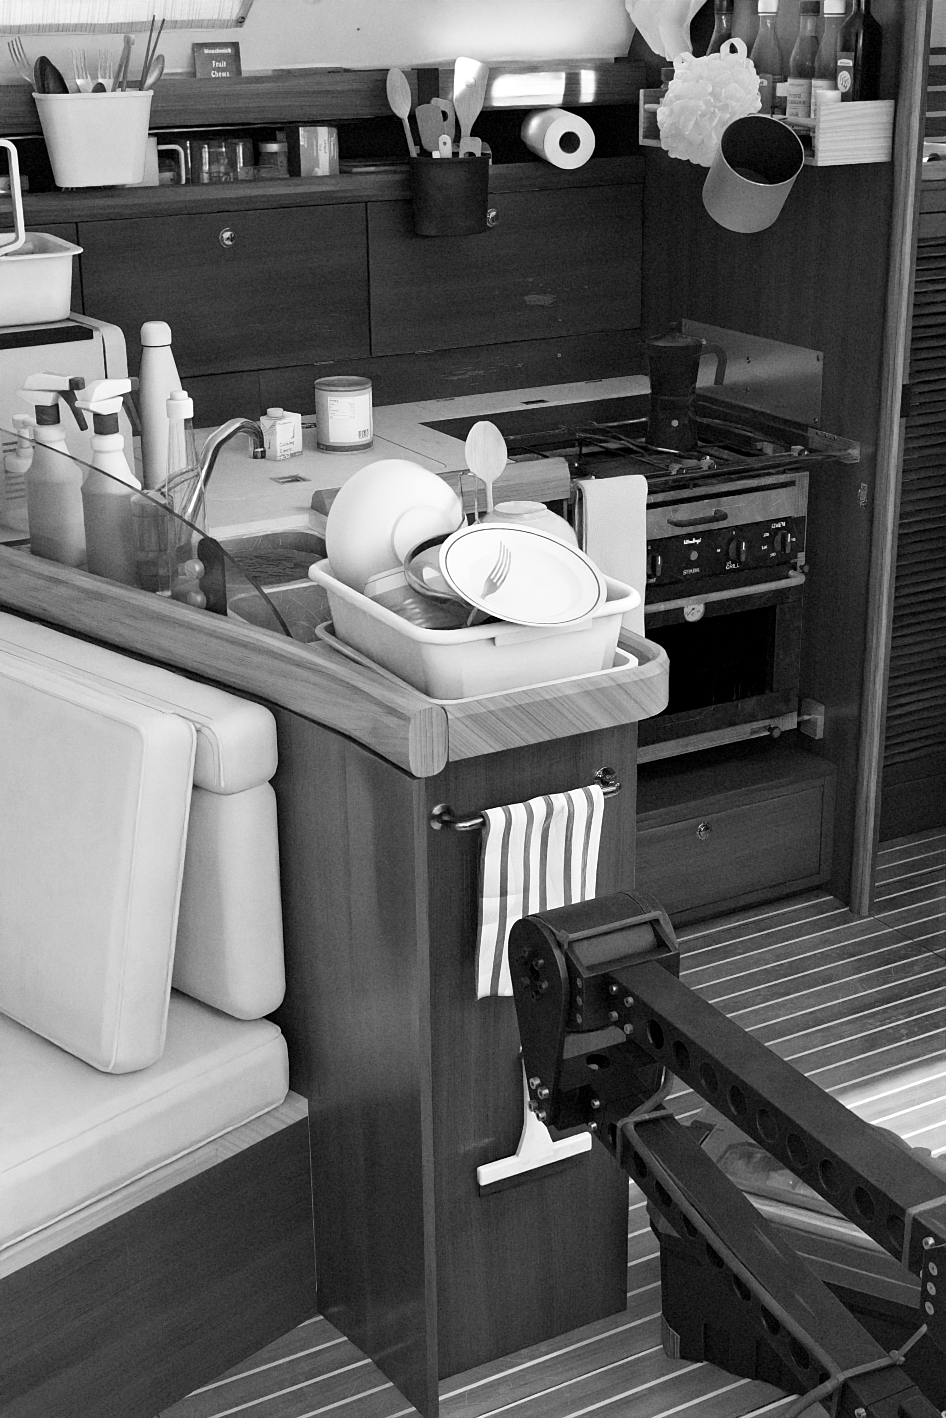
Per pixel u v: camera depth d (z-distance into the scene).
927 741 4.019
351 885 2.315
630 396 3.859
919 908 3.752
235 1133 2.448
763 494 3.509
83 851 2.305
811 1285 1.079
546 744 2.284
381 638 2.290
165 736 2.245
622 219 3.923
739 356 3.745
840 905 3.767
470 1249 2.463
